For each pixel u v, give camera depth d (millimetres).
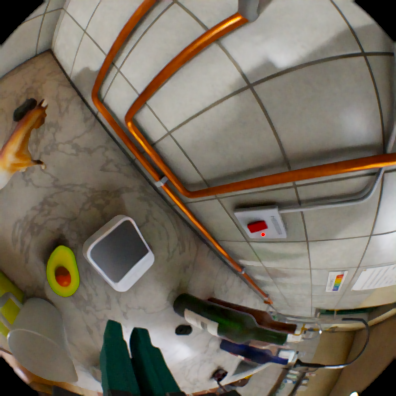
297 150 170
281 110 146
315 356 1352
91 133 278
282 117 151
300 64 95
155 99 206
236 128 192
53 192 217
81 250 246
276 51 97
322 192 188
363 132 99
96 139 288
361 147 112
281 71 112
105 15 89
